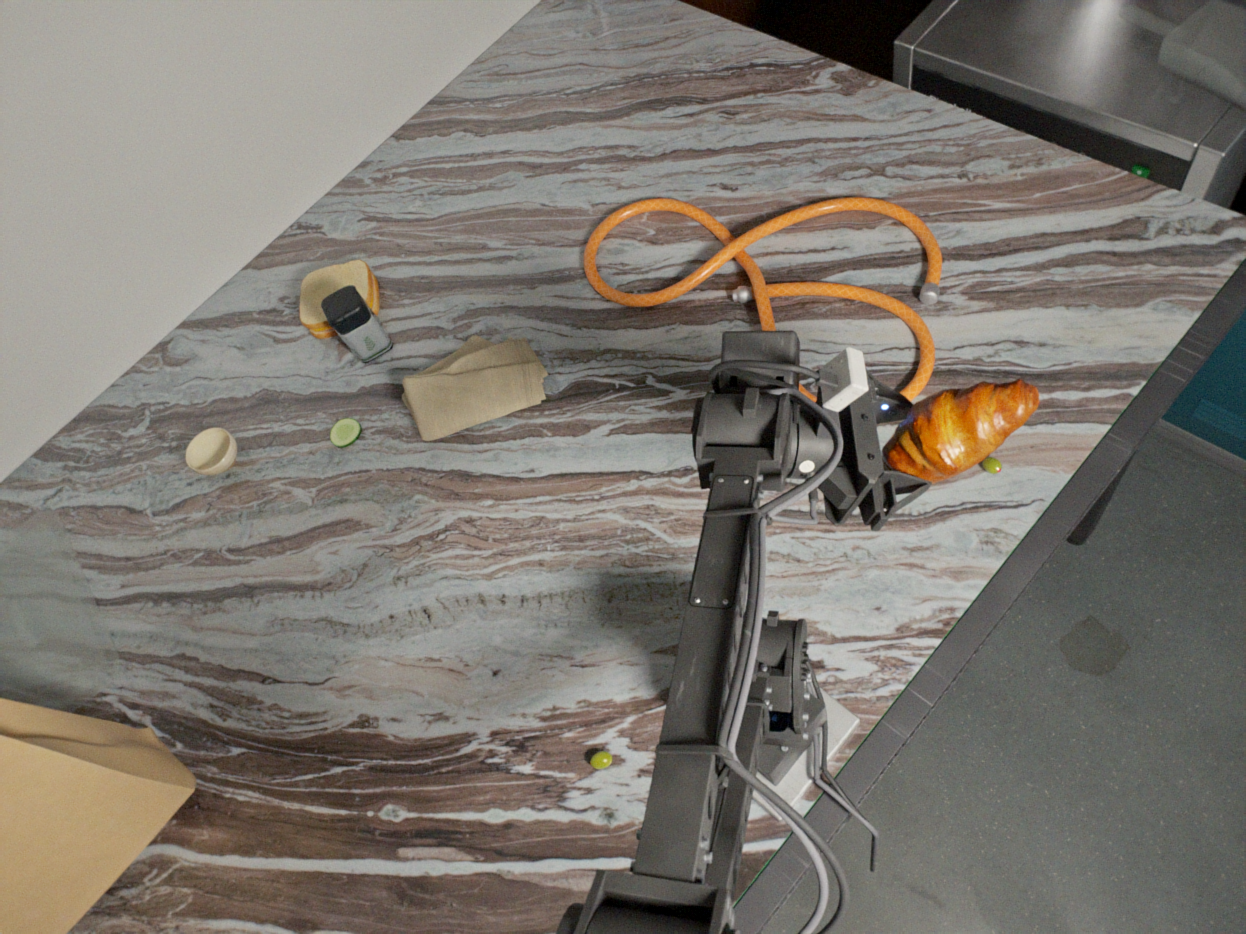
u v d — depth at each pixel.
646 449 1.132
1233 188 1.388
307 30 1.327
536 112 1.467
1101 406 1.024
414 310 1.330
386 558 1.146
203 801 1.052
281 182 1.425
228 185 1.366
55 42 1.113
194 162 1.311
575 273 1.292
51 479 1.339
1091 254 1.116
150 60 1.199
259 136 1.360
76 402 1.376
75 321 1.310
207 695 1.114
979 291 1.128
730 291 1.215
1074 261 1.117
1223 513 1.811
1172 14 1.314
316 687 1.085
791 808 0.511
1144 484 1.872
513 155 1.433
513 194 1.393
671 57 1.454
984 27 1.386
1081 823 1.623
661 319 1.220
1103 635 1.756
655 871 0.467
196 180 1.327
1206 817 1.585
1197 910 1.529
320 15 1.329
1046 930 1.563
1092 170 1.172
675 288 1.209
